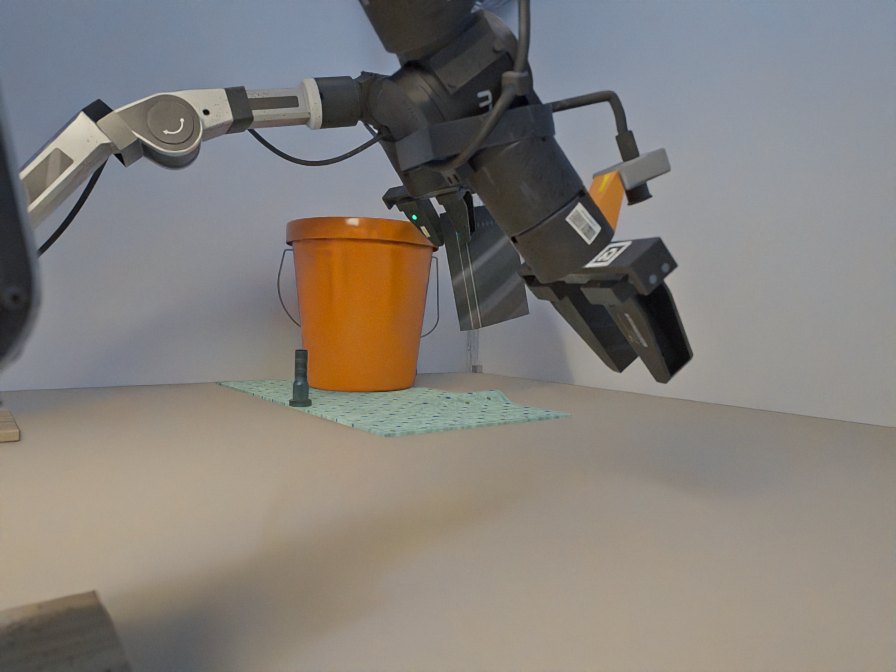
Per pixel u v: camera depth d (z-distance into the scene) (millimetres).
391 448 621
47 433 657
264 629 262
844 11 893
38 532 370
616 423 810
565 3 1302
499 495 466
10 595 289
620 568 336
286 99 731
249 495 451
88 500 432
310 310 1030
